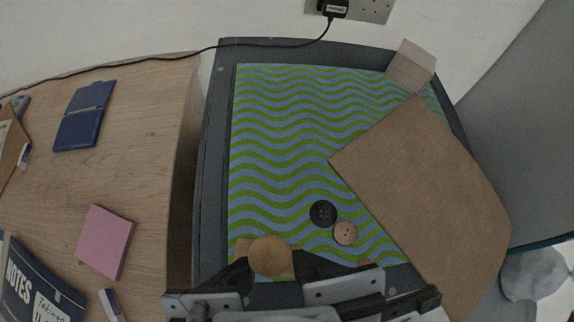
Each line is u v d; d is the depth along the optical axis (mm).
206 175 239
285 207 232
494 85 393
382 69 348
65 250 198
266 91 295
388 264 216
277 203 233
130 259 214
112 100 303
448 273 211
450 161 277
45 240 195
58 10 205
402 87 333
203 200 227
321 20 336
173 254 268
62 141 249
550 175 256
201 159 246
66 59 302
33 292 144
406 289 206
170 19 301
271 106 285
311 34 364
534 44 252
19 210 199
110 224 218
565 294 533
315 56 340
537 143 289
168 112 303
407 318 428
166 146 280
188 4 283
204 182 236
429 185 257
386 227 229
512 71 331
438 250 221
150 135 284
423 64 287
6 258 159
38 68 288
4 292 124
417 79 306
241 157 251
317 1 289
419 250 220
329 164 257
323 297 98
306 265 144
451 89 493
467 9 277
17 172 223
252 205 230
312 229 226
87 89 302
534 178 297
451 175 268
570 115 200
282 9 314
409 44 306
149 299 199
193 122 392
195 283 191
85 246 200
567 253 612
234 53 328
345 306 95
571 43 160
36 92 297
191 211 370
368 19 322
